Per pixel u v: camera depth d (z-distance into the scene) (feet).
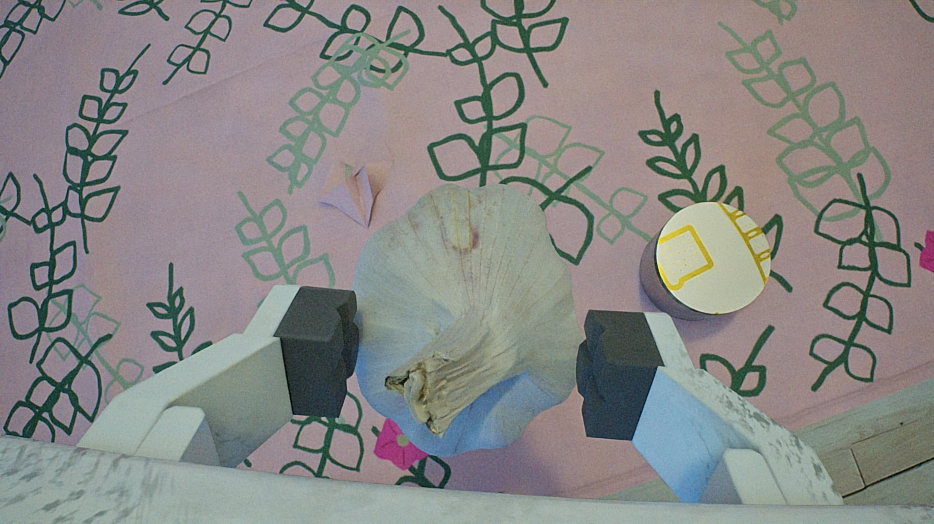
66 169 1.289
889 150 1.029
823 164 1.042
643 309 1.036
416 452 1.039
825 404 0.954
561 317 0.346
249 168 1.213
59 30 1.395
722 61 1.114
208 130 1.250
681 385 0.252
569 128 1.129
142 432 0.201
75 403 1.158
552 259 0.360
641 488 0.973
